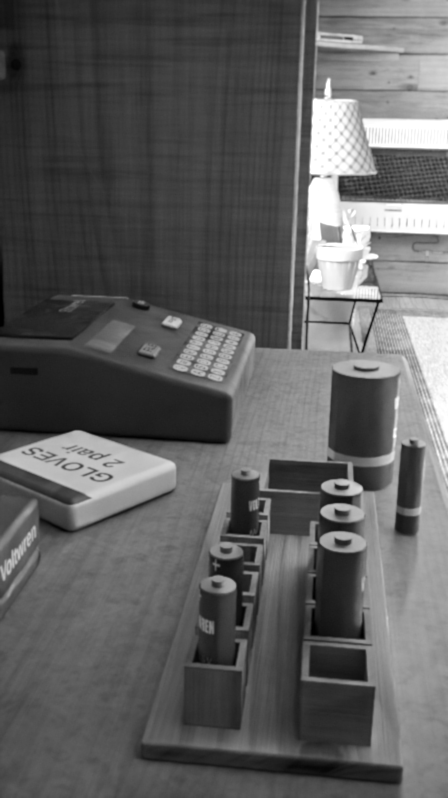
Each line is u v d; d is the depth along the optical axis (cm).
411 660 31.8
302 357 72.0
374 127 469.4
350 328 345.1
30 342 53.1
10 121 80.8
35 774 25.9
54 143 80.9
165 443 52.4
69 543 39.9
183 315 66.0
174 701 28.3
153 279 83.3
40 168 81.6
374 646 31.5
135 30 77.4
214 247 81.8
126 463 44.8
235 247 81.6
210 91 78.0
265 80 77.3
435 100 480.9
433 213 478.1
